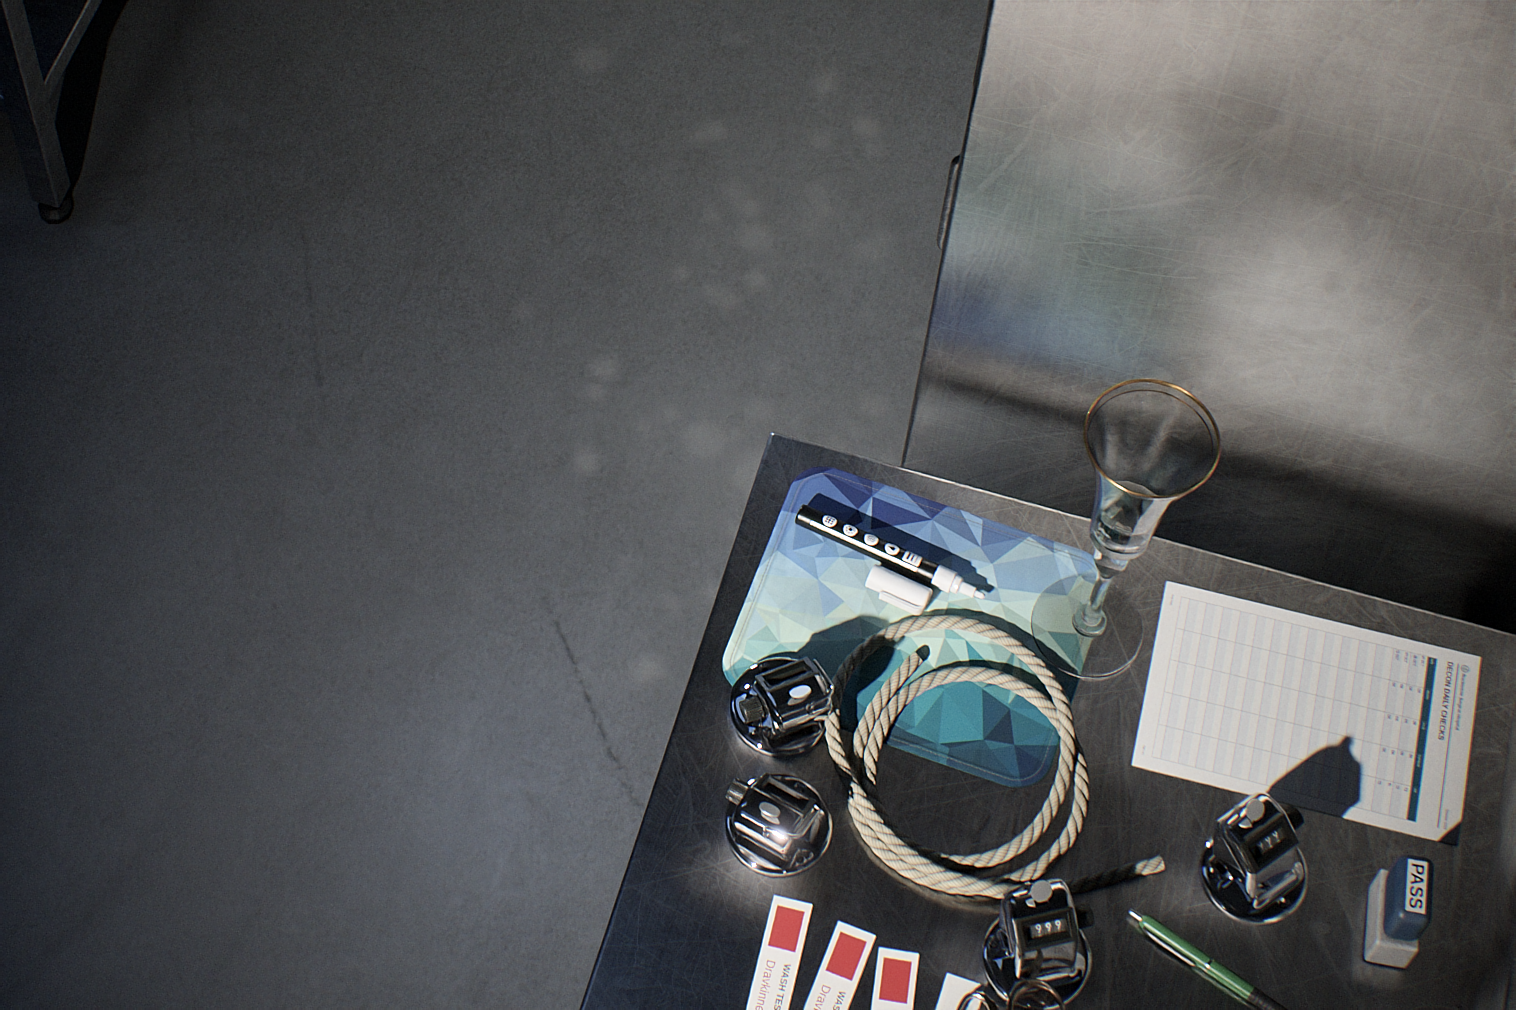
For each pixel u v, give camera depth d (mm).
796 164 3170
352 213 3136
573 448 2963
